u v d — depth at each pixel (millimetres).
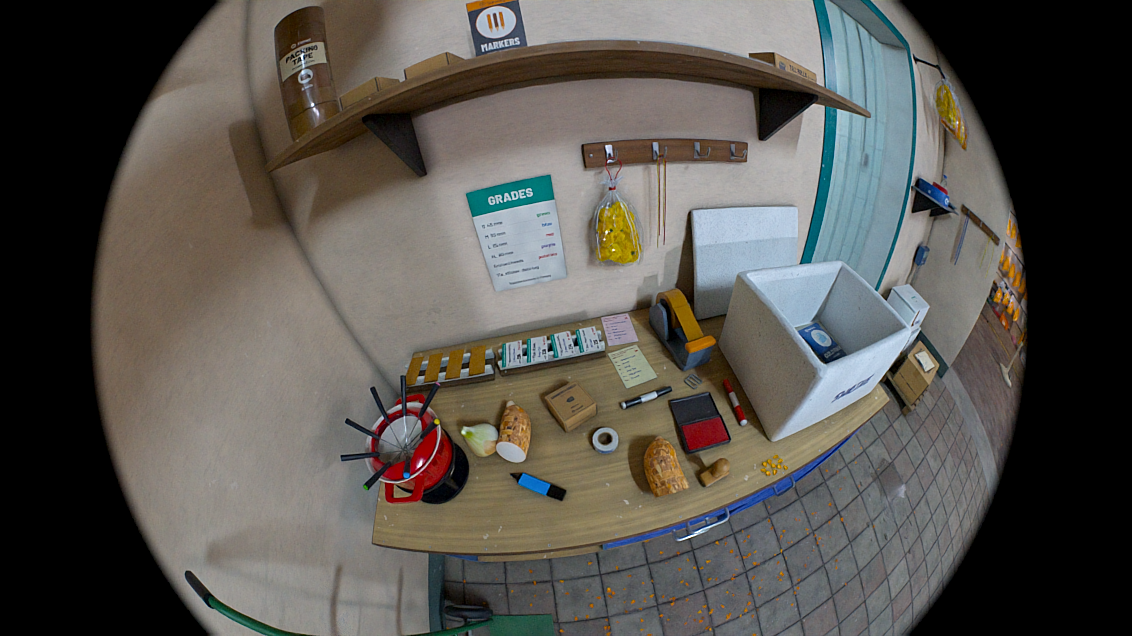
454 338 914
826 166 608
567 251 769
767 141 581
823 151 573
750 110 524
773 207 701
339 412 694
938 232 689
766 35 356
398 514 499
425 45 378
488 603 787
